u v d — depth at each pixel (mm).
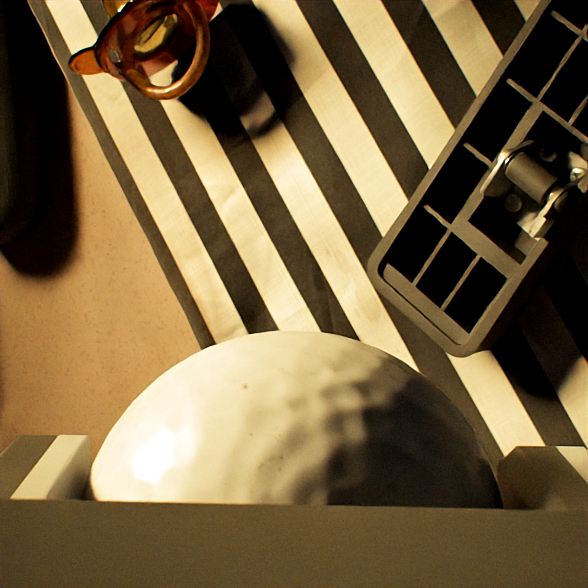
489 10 474
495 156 462
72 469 132
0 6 640
